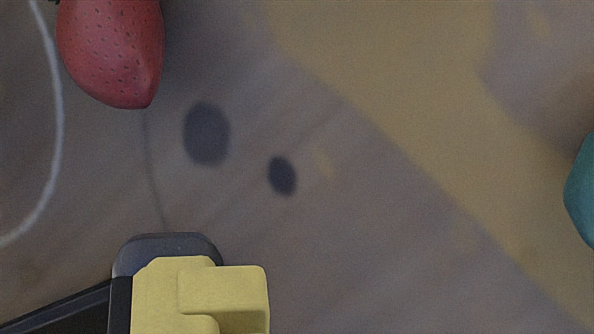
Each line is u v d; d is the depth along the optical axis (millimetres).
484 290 194
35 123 227
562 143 180
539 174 183
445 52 183
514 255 190
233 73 203
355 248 203
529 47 178
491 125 184
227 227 214
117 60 183
